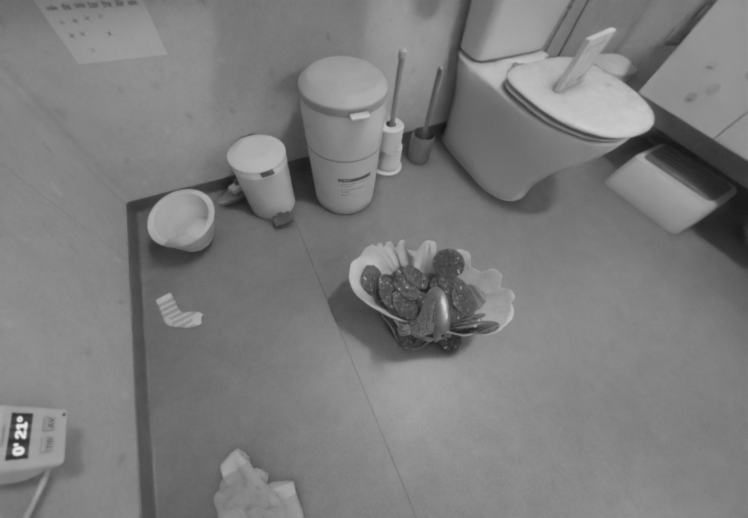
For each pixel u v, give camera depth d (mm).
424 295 804
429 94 1238
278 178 977
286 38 856
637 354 913
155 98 841
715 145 1303
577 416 813
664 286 1049
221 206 1146
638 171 1203
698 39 943
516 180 1125
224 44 806
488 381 850
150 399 785
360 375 842
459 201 1220
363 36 940
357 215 1155
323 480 712
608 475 744
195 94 875
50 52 682
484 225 1159
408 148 1385
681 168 1165
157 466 711
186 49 781
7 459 336
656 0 1321
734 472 761
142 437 708
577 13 1218
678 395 855
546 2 922
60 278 638
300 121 1090
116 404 668
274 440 750
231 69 862
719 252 1143
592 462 757
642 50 1420
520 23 947
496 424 793
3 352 469
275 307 938
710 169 1340
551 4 936
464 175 1305
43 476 427
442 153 1377
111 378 681
